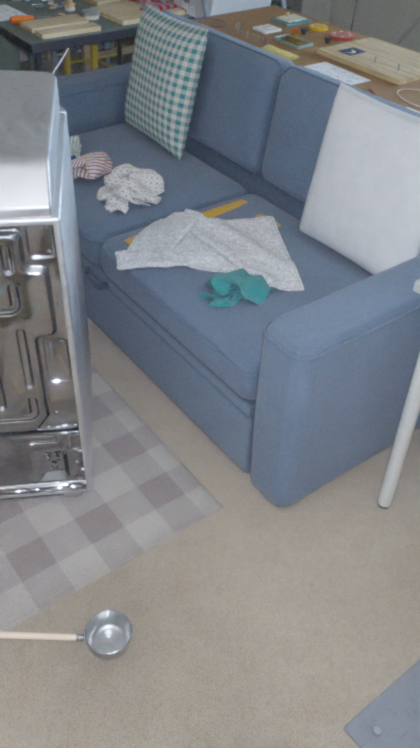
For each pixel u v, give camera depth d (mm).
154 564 1840
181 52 2485
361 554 1878
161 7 3159
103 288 2281
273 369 1642
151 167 2597
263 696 1585
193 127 2685
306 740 1515
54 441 1848
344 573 1832
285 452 1749
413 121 1863
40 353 1662
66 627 1700
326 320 1627
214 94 2540
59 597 1758
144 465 2096
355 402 1783
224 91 2492
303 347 1558
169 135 2623
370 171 1934
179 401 2160
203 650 1664
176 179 2520
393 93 2429
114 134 2817
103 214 2317
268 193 2617
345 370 1669
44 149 1449
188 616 1730
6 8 3219
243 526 1939
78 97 2798
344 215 2033
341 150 1998
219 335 1860
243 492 2029
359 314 1649
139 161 2640
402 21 4767
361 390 1768
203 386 1992
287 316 1635
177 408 2288
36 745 1495
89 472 1917
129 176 2430
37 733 1513
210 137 2616
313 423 1713
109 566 1829
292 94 2244
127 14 3124
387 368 1788
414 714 1549
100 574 1810
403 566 1853
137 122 2776
